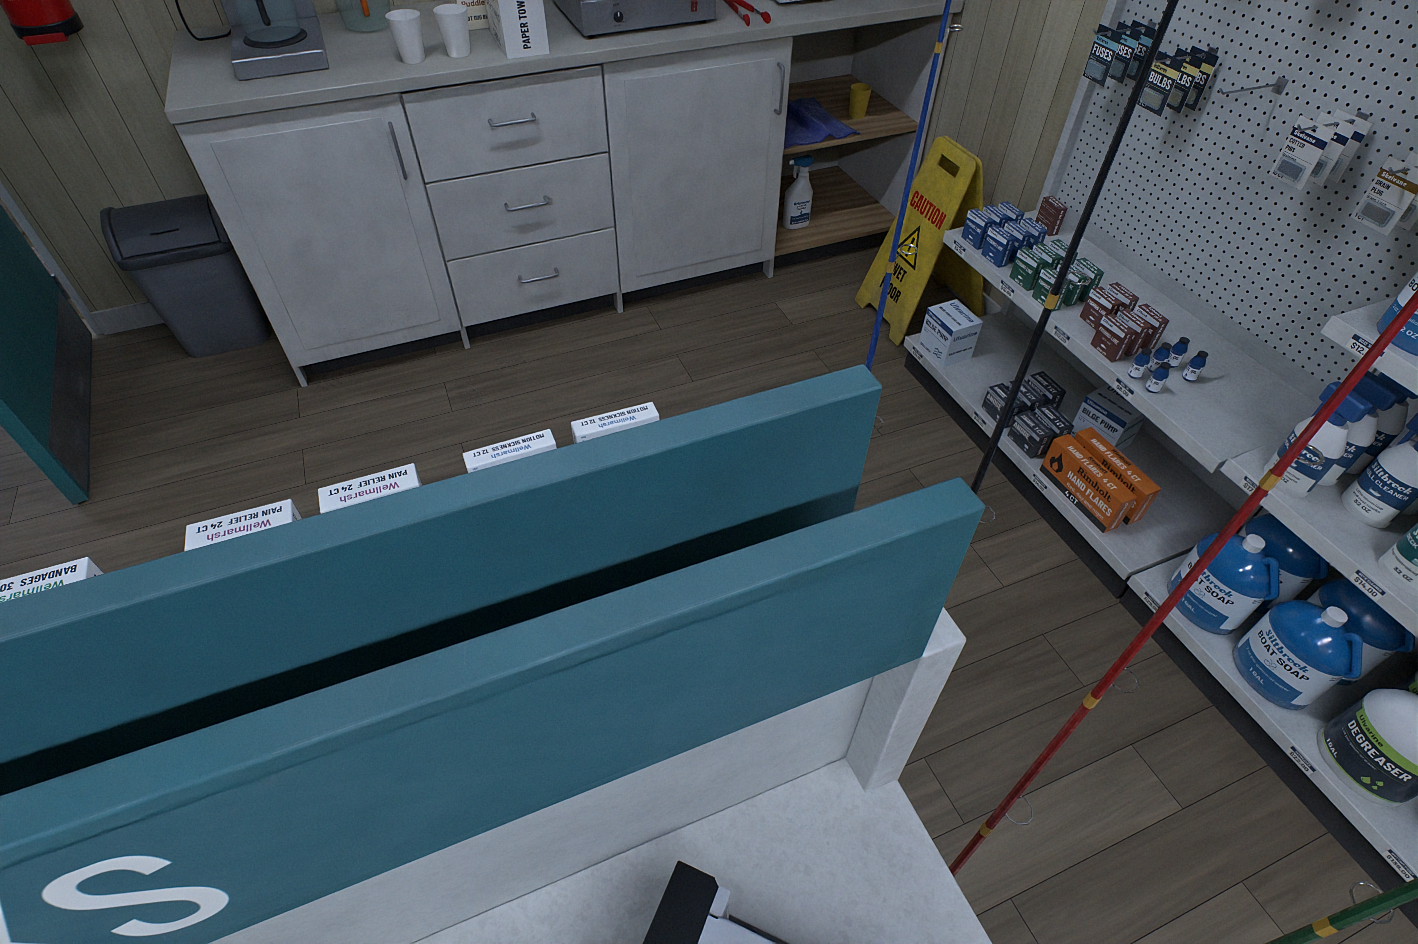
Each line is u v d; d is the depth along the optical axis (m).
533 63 2.089
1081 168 2.190
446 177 2.225
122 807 0.247
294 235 2.170
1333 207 1.625
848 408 0.389
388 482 0.708
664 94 2.303
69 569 0.585
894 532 0.325
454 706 0.280
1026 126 2.377
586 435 0.754
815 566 0.313
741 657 0.342
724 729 0.389
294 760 0.265
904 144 2.904
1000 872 1.552
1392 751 1.438
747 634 0.329
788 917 0.519
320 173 2.087
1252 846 1.589
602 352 2.659
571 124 2.260
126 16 2.159
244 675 0.351
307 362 2.451
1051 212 2.216
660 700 0.340
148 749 0.259
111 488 2.222
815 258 3.064
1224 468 1.631
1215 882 1.543
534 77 2.133
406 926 0.486
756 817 0.563
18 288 2.240
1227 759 1.712
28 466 2.278
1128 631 1.930
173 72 2.002
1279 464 0.416
